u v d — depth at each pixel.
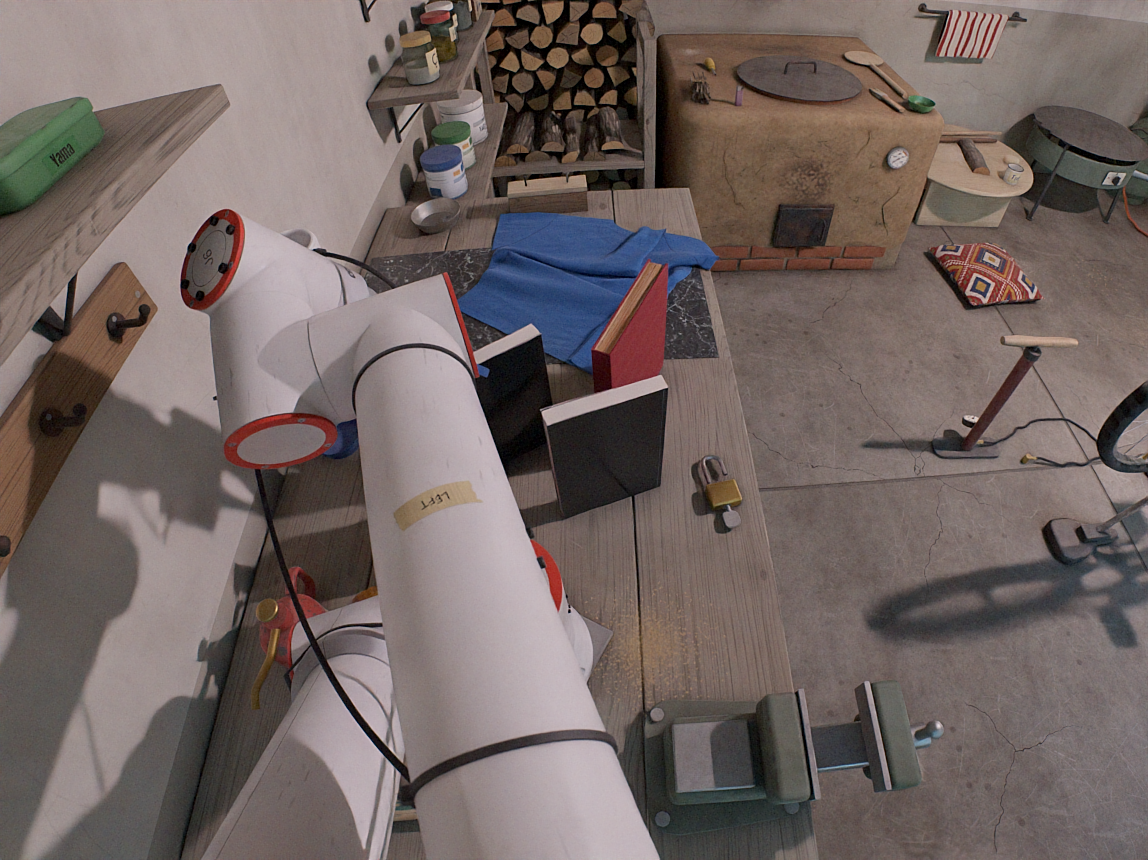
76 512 0.466
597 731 0.190
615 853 0.153
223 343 0.365
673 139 2.151
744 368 2.072
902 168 2.008
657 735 0.591
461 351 0.386
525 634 0.210
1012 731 1.239
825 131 1.914
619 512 0.790
